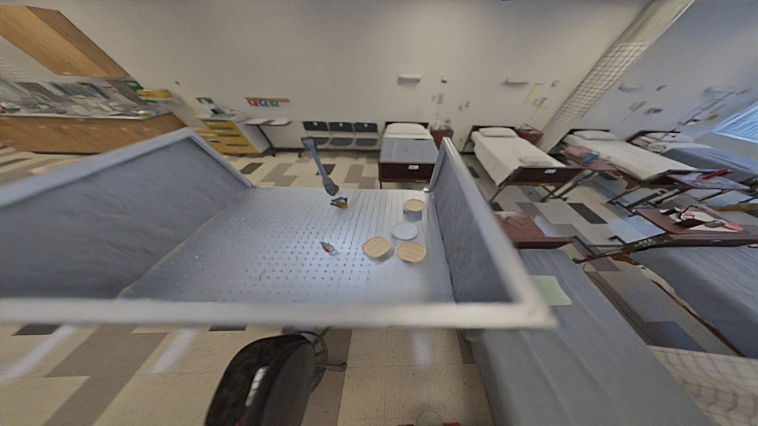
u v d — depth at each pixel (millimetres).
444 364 1264
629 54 2224
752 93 3016
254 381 819
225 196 1329
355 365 1243
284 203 1378
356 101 3029
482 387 1182
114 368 1189
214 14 2126
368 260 1020
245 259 997
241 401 786
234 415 754
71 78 2673
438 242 1138
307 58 2507
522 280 393
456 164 811
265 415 519
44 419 1019
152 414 1046
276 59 2511
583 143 3201
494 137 3205
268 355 907
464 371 1240
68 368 1181
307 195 1466
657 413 716
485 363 878
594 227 2396
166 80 2715
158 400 1089
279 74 2669
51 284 666
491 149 2753
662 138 3355
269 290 872
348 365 1242
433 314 338
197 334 1346
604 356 851
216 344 1305
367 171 3341
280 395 575
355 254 1060
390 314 335
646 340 1420
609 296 1682
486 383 865
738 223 2566
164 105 3037
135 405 1070
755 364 724
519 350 853
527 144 2975
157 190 947
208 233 1128
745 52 2525
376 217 1295
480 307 343
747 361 742
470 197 655
